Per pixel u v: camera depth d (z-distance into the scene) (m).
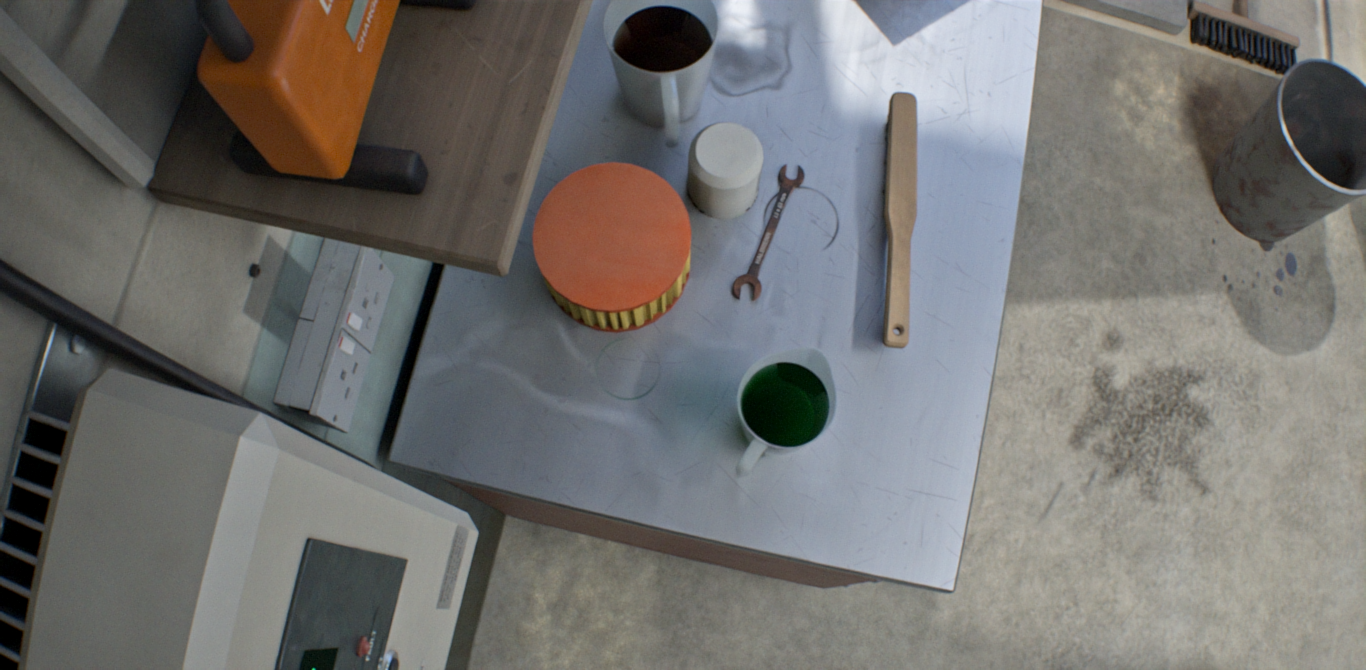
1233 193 2.015
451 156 0.566
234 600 0.440
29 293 0.432
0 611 0.451
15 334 0.460
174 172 0.563
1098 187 2.101
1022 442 1.968
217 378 0.708
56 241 0.482
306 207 0.558
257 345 0.764
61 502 0.436
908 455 1.093
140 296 0.582
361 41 0.508
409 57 0.581
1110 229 2.078
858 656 1.867
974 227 1.157
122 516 0.436
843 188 1.165
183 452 0.444
